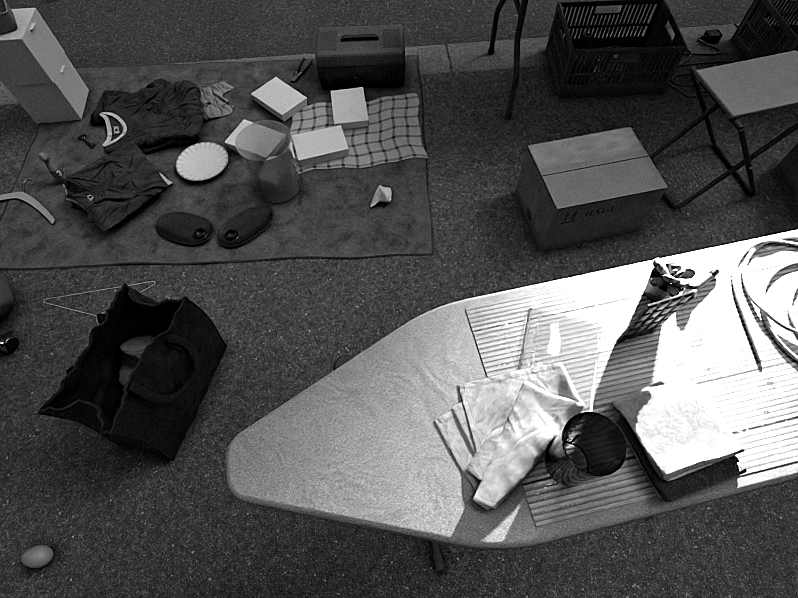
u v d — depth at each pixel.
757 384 0.761
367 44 2.246
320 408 0.757
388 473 0.711
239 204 2.063
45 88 2.158
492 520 0.680
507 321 0.818
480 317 0.823
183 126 2.233
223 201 2.073
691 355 0.785
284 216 2.030
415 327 0.817
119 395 1.590
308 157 2.113
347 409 0.756
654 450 0.687
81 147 2.231
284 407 0.759
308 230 1.995
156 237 1.994
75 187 1.977
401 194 2.072
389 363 0.789
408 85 2.380
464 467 0.712
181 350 1.476
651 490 0.693
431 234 1.975
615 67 2.196
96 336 1.399
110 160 2.019
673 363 0.779
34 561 1.413
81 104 2.326
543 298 0.837
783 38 2.200
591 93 2.308
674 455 0.681
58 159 2.200
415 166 2.141
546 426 0.718
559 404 0.730
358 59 2.237
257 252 1.950
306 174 2.133
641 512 0.682
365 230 1.990
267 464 0.720
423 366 0.786
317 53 2.224
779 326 0.805
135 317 1.540
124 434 1.301
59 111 2.263
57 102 2.222
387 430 0.740
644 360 0.782
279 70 2.448
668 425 0.703
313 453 0.726
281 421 0.749
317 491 0.702
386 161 2.155
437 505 0.690
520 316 0.822
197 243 1.960
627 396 0.740
